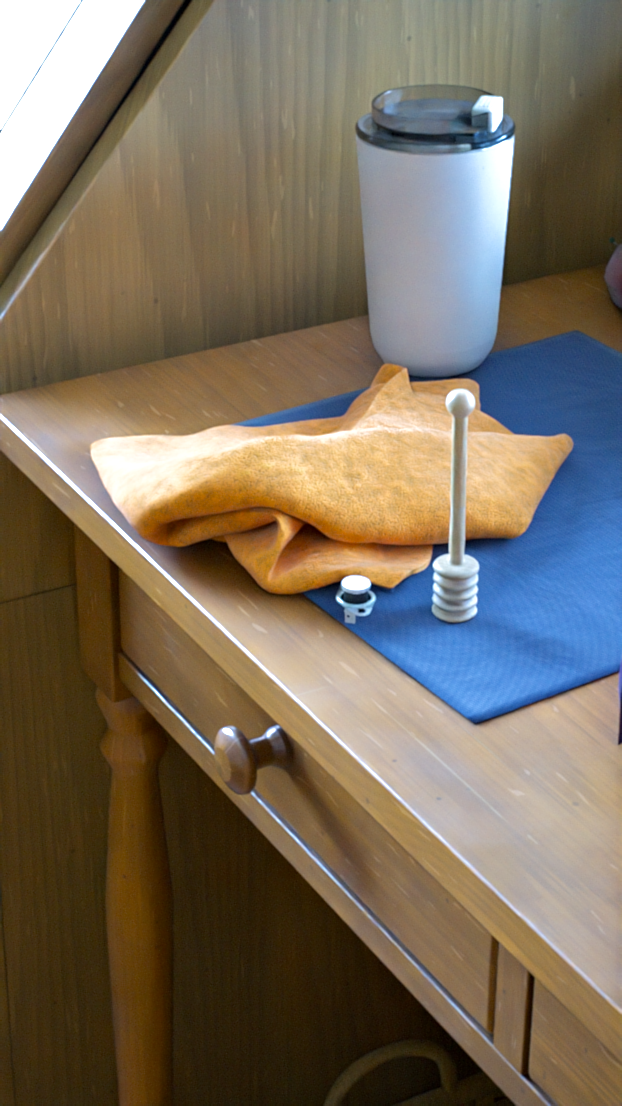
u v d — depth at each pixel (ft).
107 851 4.512
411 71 4.378
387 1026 5.484
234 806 4.946
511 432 3.971
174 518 3.579
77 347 4.271
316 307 4.500
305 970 5.266
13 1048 4.926
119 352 4.321
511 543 3.673
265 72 4.222
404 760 3.145
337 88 4.313
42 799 4.679
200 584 3.560
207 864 4.978
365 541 3.567
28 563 4.420
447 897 3.291
